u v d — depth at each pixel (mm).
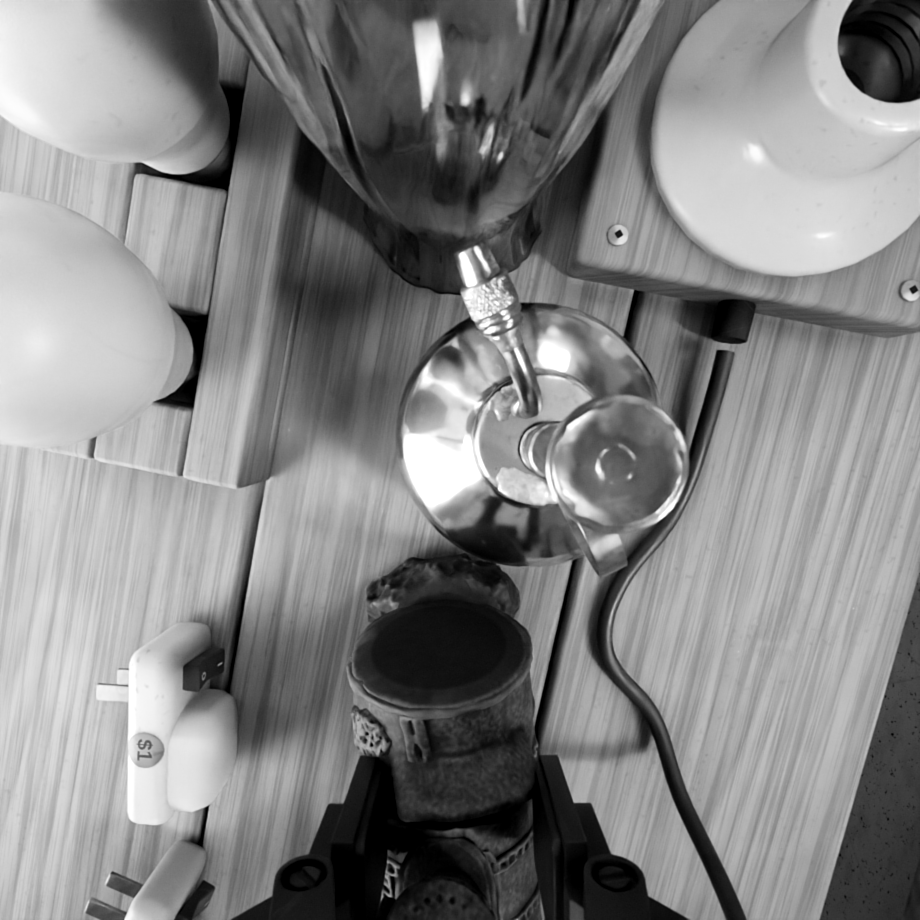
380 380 219
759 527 217
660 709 225
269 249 185
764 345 211
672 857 230
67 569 231
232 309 187
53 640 234
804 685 222
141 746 197
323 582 226
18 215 115
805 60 141
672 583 220
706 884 230
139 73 122
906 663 287
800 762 224
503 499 156
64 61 113
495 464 144
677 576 220
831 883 306
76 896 243
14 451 227
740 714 224
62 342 116
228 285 186
